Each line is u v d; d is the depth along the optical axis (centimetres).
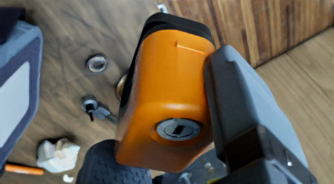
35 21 30.6
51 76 37.6
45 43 33.4
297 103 170.4
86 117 46.6
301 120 162.2
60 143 45.6
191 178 106.9
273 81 187.6
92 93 43.1
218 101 7.1
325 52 185.2
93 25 34.5
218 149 6.2
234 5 150.6
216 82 7.7
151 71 8.5
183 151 9.7
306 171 6.5
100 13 33.6
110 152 12.6
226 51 8.6
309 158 145.6
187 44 9.2
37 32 26.1
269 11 162.9
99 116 45.1
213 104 7.4
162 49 9.0
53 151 44.7
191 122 8.2
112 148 13.0
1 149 25.7
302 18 178.2
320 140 149.2
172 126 8.5
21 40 23.5
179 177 98.7
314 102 165.7
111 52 38.8
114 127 51.2
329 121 153.7
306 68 183.6
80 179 11.0
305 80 178.1
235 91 6.9
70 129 47.2
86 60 38.1
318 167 140.0
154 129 8.7
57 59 36.0
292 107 170.1
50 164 43.8
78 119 46.2
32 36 25.2
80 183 10.8
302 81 178.6
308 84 175.4
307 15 177.6
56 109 42.6
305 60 187.9
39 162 48.4
